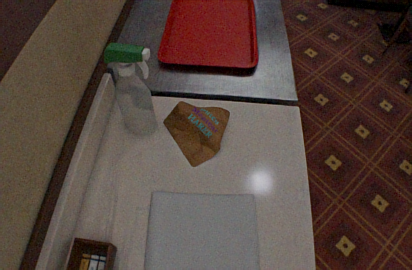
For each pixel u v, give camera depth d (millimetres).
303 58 2206
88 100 659
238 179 646
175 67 856
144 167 669
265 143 698
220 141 687
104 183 648
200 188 636
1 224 398
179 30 953
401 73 2105
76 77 617
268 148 690
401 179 1591
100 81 720
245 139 706
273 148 689
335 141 1761
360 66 2152
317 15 2551
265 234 573
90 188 641
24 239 456
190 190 634
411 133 1777
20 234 445
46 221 502
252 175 650
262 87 802
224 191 631
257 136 710
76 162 589
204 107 750
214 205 608
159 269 533
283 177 645
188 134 697
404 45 2305
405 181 1582
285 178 643
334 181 1606
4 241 405
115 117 755
